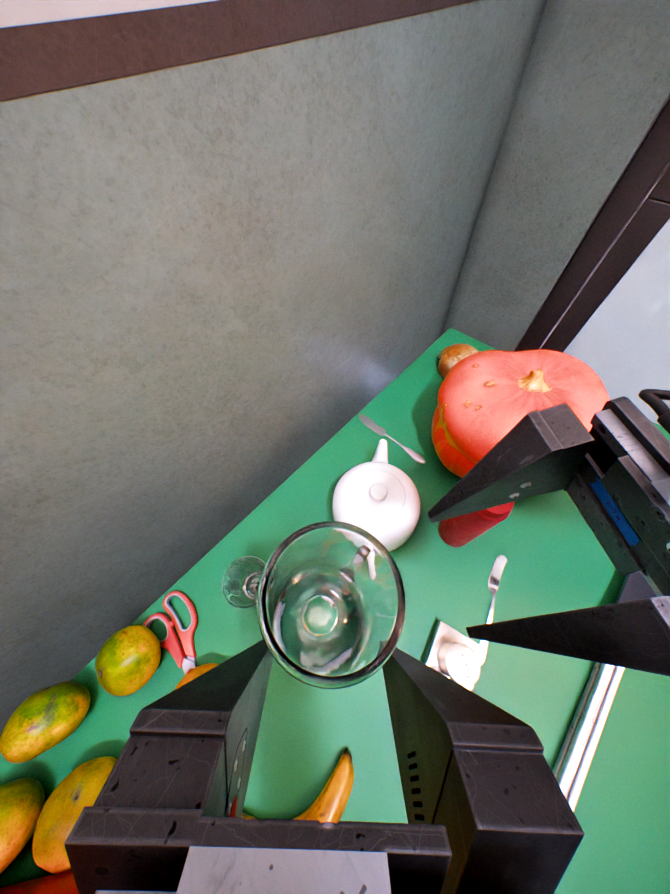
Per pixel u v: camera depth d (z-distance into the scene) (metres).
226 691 0.097
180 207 0.350
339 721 0.397
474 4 0.460
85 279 0.328
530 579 0.476
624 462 0.132
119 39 0.253
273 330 0.561
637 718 0.388
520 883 0.075
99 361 0.386
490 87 0.585
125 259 0.342
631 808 0.349
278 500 0.562
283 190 0.421
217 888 0.056
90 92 0.259
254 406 0.652
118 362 0.403
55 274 0.310
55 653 0.677
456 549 0.504
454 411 0.460
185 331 0.442
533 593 0.466
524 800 0.073
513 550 0.499
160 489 0.601
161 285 0.384
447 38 0.462
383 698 0.408
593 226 0.714
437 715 0.092
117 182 0.302
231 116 0.334
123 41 0.255
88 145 0.275
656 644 0.107
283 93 0.355
